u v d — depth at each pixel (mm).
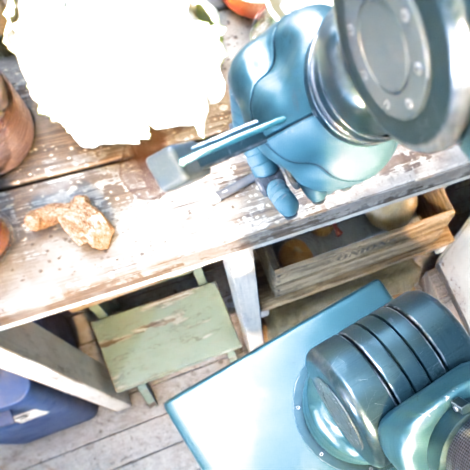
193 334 1238
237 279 850
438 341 441
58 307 588
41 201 581
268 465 629
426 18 146
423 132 176
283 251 1030
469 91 152
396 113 180
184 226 601
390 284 1334
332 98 215
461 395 393
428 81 158
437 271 1517
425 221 1010
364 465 646
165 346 1221
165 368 1210
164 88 540
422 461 395
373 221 1080
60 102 510
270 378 653
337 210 649
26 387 915
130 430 1364
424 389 426
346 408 429
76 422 1311
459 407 378
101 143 555
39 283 561
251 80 277
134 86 529
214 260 701
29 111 590
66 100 509
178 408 626
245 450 628
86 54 499
